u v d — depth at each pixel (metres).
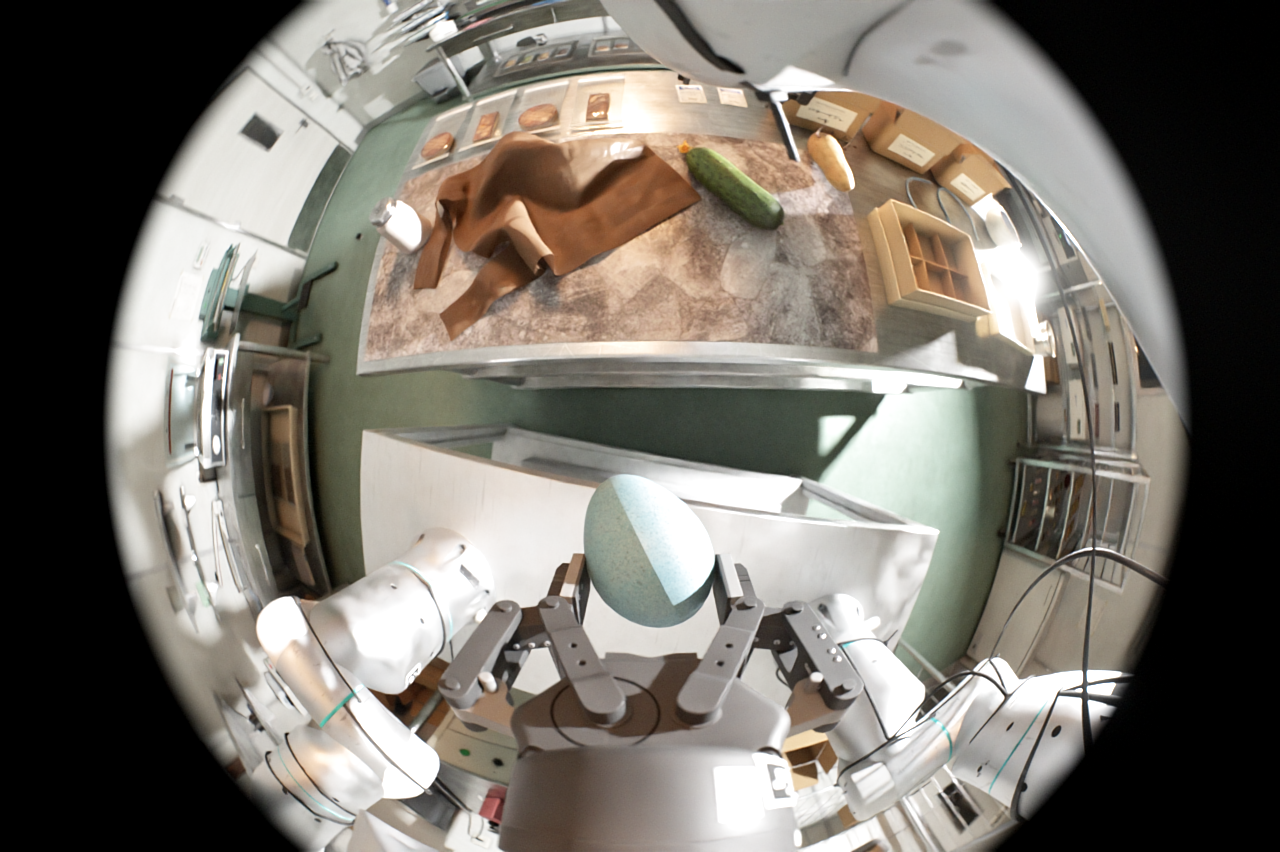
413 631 0.296
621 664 0.111
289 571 1.102
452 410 1.269
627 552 0.158
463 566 0.460
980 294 0.350
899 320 0.405
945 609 1.263
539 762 0.054
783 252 0.405
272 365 1.079
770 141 0.402
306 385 1.091
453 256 0.409
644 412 1.261
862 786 0.128
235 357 0.503
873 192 0.401
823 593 0.494
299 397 1.078
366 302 0.413
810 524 0.492
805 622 0.124
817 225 0.403
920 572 0.492
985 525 1.252
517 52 1.012
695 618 0.497
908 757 0.125
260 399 1.041
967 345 0.404
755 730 0.079
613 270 0.407
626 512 0.168
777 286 0.406
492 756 0.663
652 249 0.406
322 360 1.207
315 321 1.271
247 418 0.648
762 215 0.364
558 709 0.088
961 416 1.245
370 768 0.082
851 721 0.248
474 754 0.644
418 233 0.380
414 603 0.327
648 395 1.260
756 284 0.406
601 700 0.086
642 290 0.408
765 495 1.113
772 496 1.113
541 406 1.265
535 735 0.076
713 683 0.092
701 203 0.404
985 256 0.398
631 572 0.155
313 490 1.289
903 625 0.494
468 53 0.923
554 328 0.410
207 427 0.311
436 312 0.411
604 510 0.173
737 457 1.261
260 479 1.020
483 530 0.498
